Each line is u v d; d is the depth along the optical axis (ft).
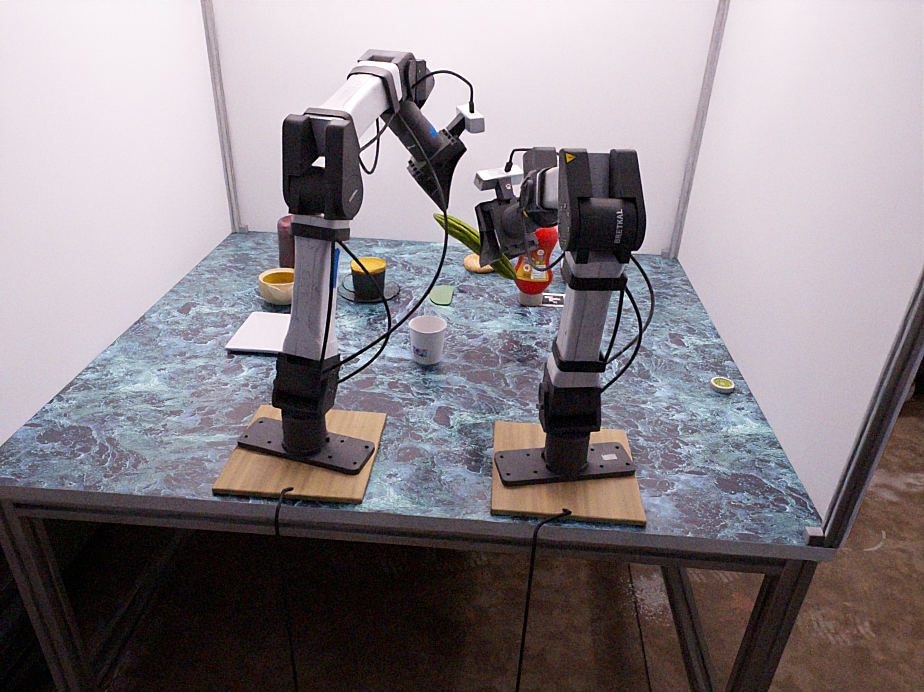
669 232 5.890
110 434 3.501
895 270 2.691
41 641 3.731
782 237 3.772
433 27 5.248
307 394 3.202
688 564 3.133
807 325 3.403
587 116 5.480
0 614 4.619
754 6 4.467
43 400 3.687
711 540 3.011
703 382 4.149
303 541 6.085
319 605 5.492
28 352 3.544
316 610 5.449
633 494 3.187
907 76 2.706
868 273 2.882
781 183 3.835
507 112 5.508
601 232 2.616
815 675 5.111
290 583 5.674
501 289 5.240
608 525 3.052
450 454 3.453
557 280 5.429
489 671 5.033
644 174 5.668
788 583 3.144
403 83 3.390
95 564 5.785
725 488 3.301
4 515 3.327
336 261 3.156
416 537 3.180
